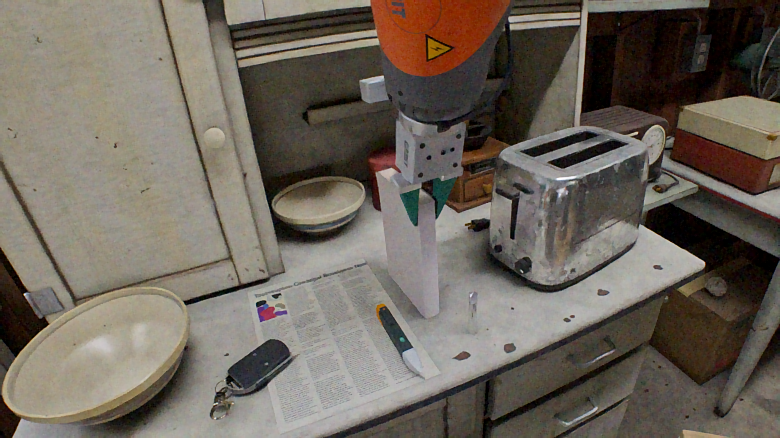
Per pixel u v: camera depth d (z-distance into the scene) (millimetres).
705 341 1344
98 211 584
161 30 523
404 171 498
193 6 520
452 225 865
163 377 486
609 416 898
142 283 655
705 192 1184
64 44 484
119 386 543
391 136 1058
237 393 525
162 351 585
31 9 456
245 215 673
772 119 1051
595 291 657
